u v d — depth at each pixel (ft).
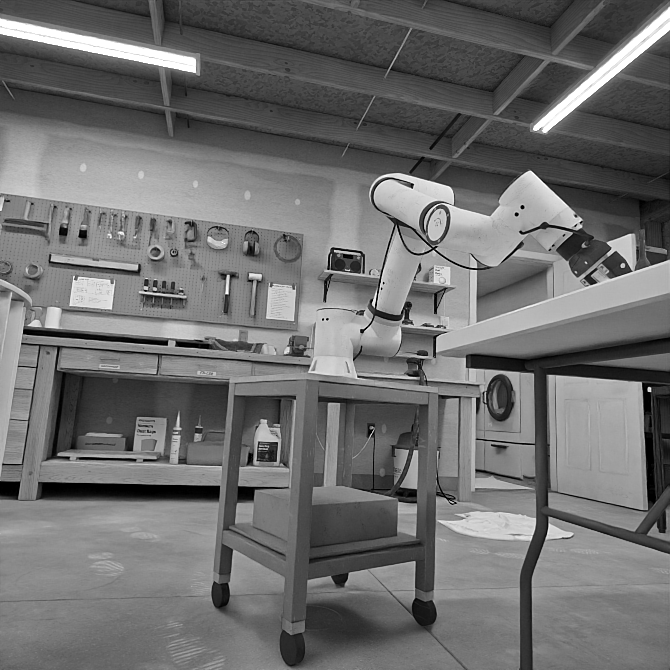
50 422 9.487
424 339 13.782
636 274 2.045
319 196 13.664
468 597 5.215
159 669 3.452
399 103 11.979
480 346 3.327
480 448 19.329
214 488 11.588
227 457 4.754
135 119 12.785
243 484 9.923
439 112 12.243
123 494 10.171
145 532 7.193
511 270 20.970
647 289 1.986
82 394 11.573
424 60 10.508
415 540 4.483
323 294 13.286
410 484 11.650
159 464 9.752
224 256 12.730
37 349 9.354
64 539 6.598
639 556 7.338
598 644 4.237
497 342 3.130
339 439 5.649
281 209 13.355
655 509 2.745
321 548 4.040
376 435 13.071
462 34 8.966
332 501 4.311
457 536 8.003
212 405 12.215
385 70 10.806
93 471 9.332
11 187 11.856
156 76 11.473
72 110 12.448
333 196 13.759
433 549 4.513
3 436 3.308
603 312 2.218
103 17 9.518
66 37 9.294
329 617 4.503
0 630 3.907
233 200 13.082
